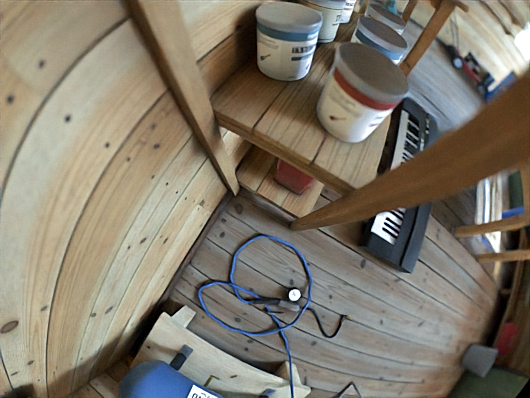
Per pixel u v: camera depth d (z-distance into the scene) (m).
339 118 0.246
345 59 0.180
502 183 0.787
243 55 0.322
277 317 0.684
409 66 0.571
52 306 0.140
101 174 0.194
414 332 0.592
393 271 0.708
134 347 0.570
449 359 0.446
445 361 0.452
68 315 0.177
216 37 0.230
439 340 0.534
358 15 0.437
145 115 0.214
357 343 0.620
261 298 0.709
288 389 0.423
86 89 0.116
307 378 0.580
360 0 1.053
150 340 0.482
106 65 0.121
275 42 0.242
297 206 0.687
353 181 0.268
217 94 0.317
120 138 0.193
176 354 0.470
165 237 0.456
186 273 0.741
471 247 0.683
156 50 0.150
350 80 0.181
